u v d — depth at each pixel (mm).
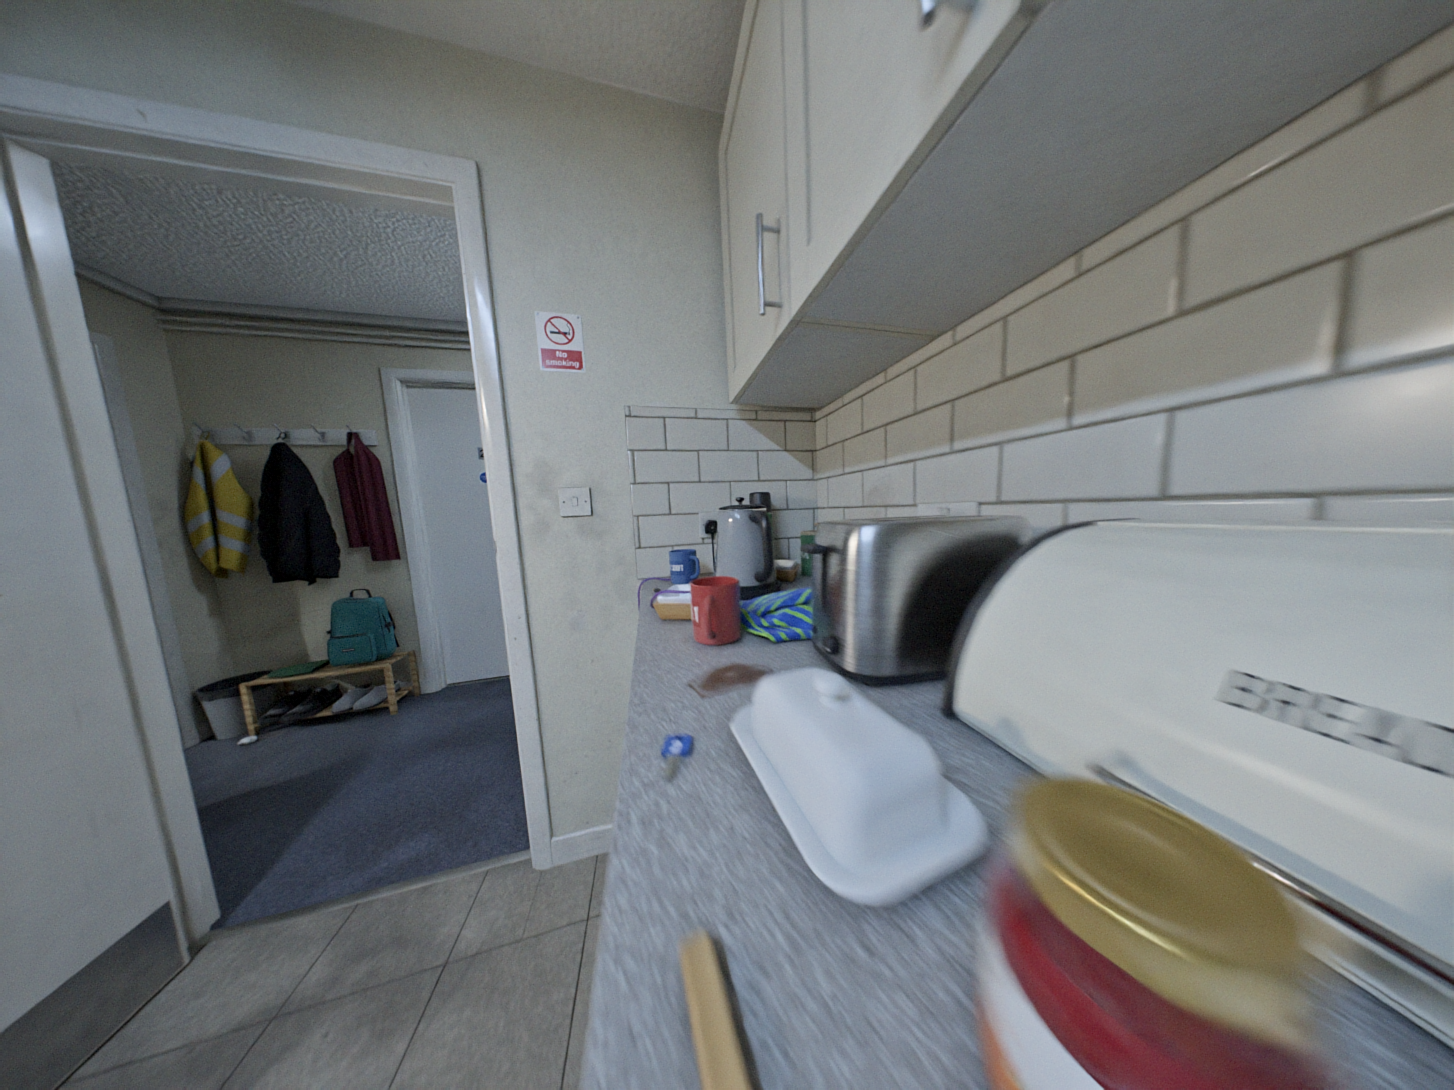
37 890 702
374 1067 723
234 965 902
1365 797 148
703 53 927
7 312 711
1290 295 323
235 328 1914
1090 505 479
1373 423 289
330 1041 762
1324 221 304
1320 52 267
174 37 763
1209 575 231
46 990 705
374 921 989
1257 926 86
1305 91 293
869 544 390
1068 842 108
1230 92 291
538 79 938
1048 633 277
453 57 888
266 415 1979
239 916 1016
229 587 2004
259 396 1964
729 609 548
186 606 1858
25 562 713
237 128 790
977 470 640
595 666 1114
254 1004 827
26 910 689
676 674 458
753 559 816
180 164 819
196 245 1482
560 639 1080
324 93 832
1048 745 257
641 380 1073
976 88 282
